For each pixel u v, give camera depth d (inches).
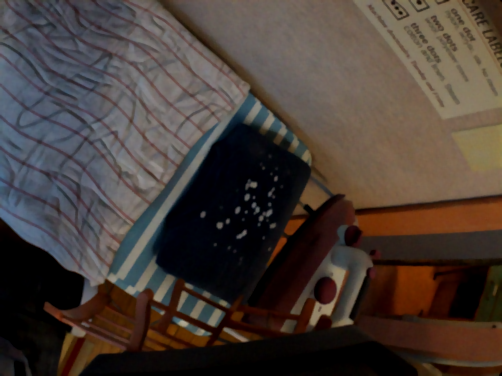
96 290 45.72
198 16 23.52
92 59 19.49
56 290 41.60
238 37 23.53
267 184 22.21
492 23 13.53
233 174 21.90
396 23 17.03
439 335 58.88
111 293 52.88
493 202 22.59
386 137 24.36
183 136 21.80
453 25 15.20
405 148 24.22
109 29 20.11
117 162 19.78
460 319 76.29
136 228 20.01
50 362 41.09
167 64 21.75
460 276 98.79
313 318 21.90
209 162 22.29
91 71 19.41
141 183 20.31
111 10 20.23
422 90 19.68
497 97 16.82
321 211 26.05
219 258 20.37
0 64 16.78
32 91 17.72
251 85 26.94
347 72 21.58
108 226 19.18
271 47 22.92
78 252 18.11
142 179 20.36
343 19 18.61
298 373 4.04
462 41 15.61
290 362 4.29
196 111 22.34
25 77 17.54
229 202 21.53
